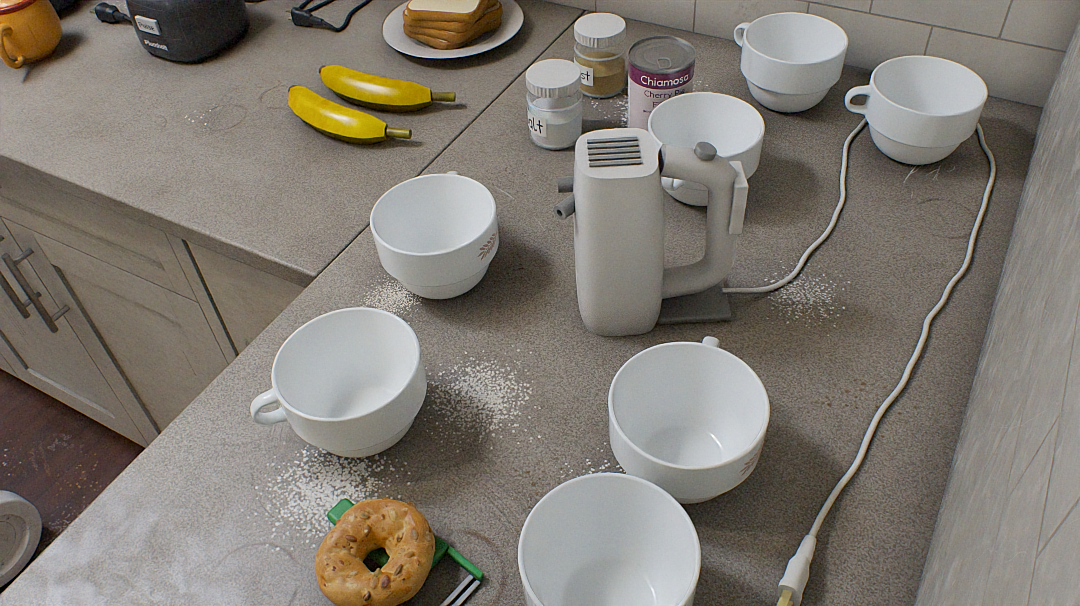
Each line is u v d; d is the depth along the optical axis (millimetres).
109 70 1212
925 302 816
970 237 870
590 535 639
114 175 1034
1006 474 438
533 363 791
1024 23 972
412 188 862
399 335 734
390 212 853
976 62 1028
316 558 637
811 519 665
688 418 725
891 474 689
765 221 909
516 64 1158
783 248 879
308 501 701
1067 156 638
